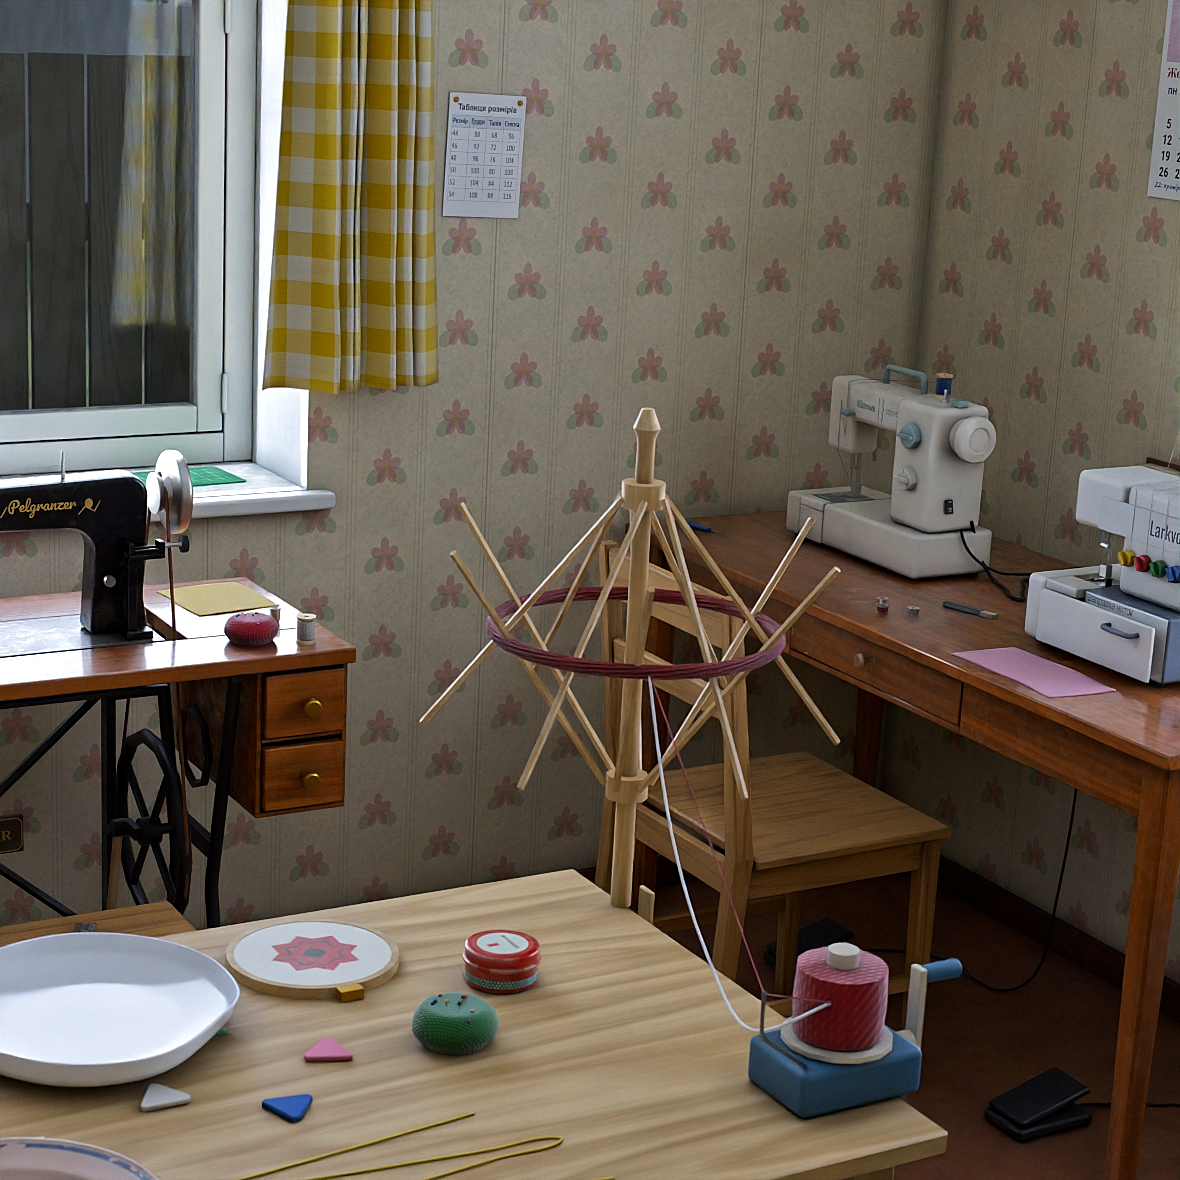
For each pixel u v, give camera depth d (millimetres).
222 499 3900
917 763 4707
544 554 4278
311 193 3773
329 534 4050
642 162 4180
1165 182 3959
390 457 4072
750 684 4590
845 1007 1997
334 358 3811
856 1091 2015
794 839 3598
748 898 3532
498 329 4117
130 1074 1971
